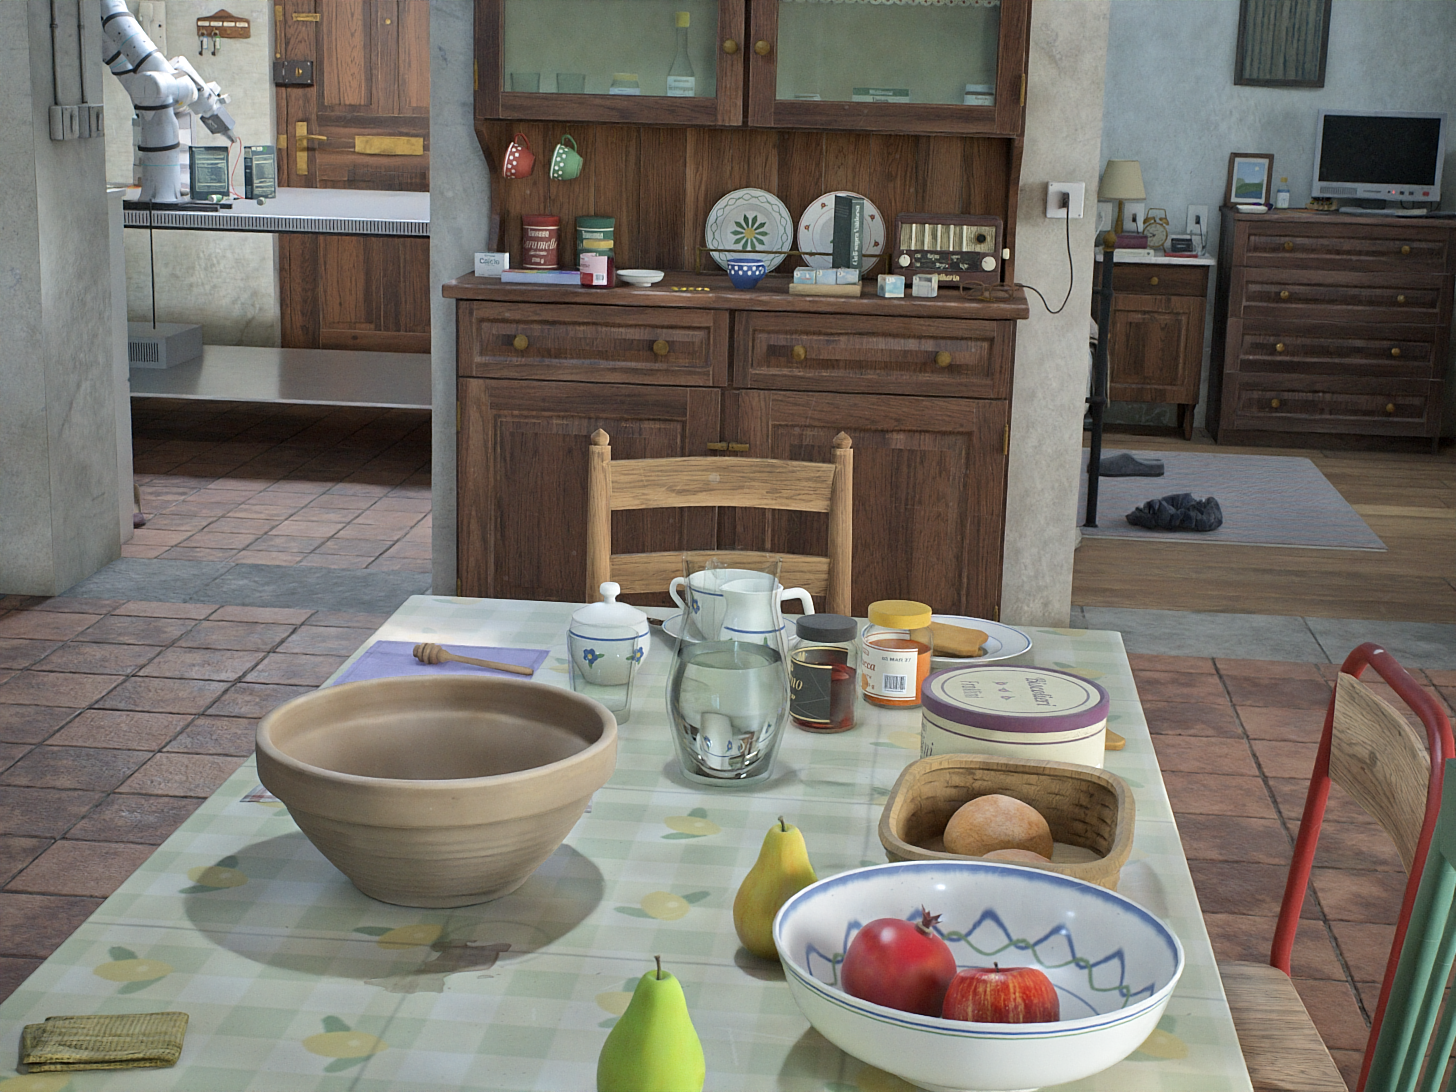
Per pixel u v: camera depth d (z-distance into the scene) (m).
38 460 5.459
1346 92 8.216
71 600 5.500
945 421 4.712
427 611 2.513
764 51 4.725
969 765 1.812
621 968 1.553
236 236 8.803
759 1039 1.447
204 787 4.156
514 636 2.417
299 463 7.353
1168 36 8.239
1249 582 6.017
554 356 4.780
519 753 1.795
